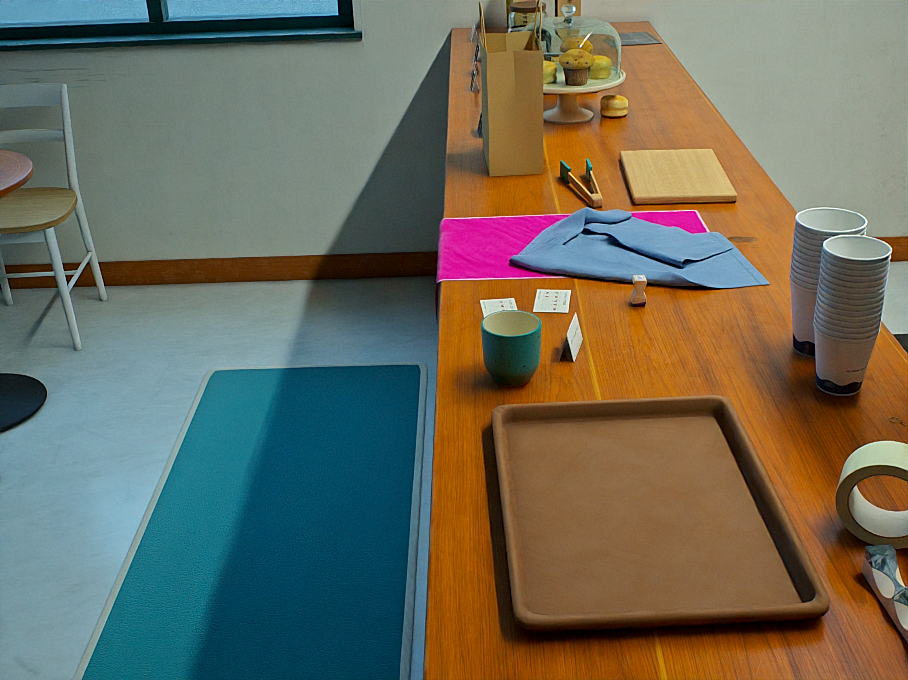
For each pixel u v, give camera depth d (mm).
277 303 4023
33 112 3927
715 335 1645
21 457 3147
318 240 4137
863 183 4016
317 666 2347
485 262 1926
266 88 3880
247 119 3931
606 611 1107
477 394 1514
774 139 3945
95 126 3947
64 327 3910
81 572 2669
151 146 3979
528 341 1487
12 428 3294
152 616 2510
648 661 1047
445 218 2128
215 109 3915
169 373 3569
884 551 1126
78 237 4140
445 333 1686
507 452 1373
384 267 4176
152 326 3889
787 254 1909
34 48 3805
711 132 2570
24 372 3614
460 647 1073
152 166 4013
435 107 3905
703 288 1797
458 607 1125
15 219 3593
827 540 1200
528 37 2412
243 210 4086
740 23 3763
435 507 1282
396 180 4028
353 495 2908
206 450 3134
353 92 3883
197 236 4134
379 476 2983
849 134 3934
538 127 2303
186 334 3821
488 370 1526
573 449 1376
